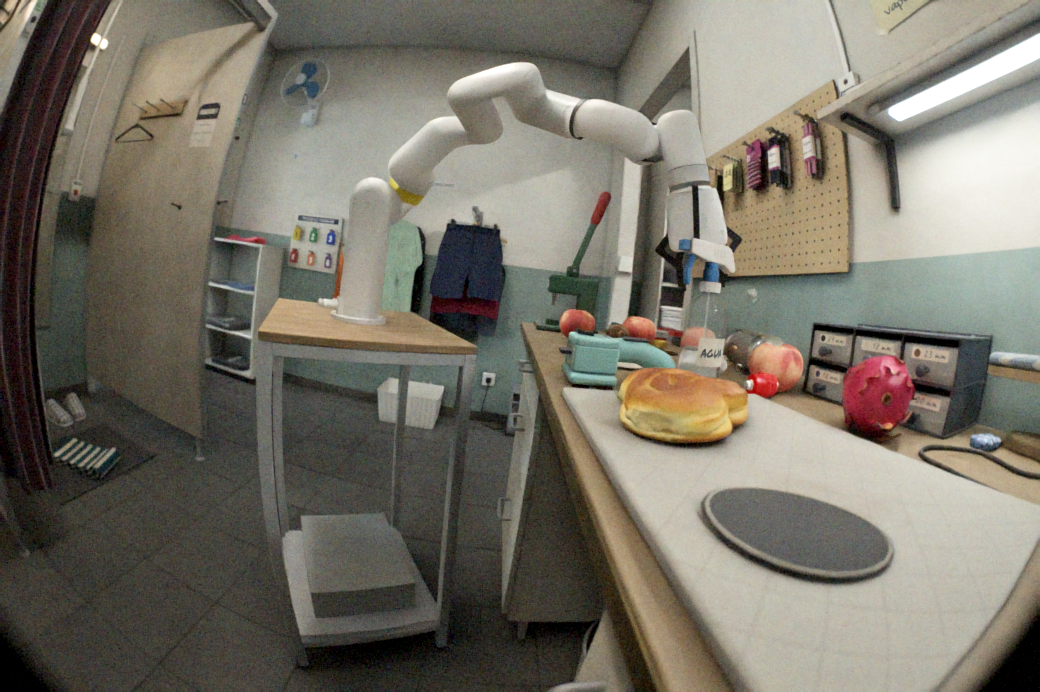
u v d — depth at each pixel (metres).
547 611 0.713
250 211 2.547
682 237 0.579
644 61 1.992
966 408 0.203
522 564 0.723
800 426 0.296
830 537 0.112
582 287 1.112
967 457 0.144
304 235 2.527
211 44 1.270
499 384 2.507
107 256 1.198
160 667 0.217
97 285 1.187
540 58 2.656
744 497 0.170
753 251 0.873
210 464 1.163
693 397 0.267
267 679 0.364
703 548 0.131
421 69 2.636
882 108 0.357
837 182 0.573
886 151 0.438
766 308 0.809
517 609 0.712
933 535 0.076
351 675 0.474
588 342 0.484
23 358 0.358
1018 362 0.129
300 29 2.361
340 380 2.486
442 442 2.041
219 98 1.253
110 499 0.634
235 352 2.469
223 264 2.425
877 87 0.334
